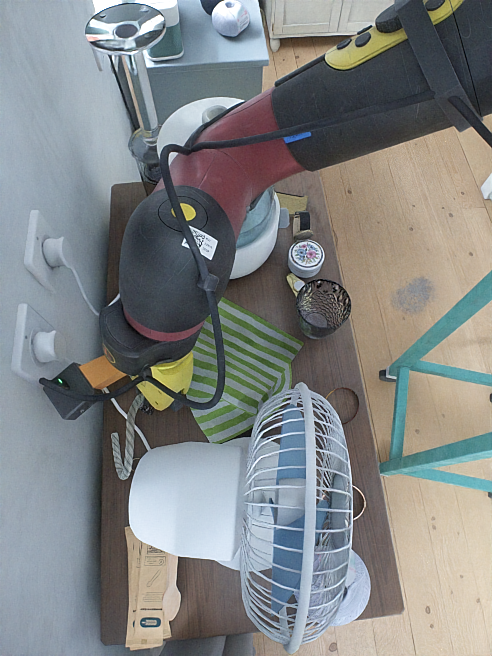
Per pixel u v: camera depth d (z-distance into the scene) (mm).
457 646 1224
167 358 433
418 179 1897
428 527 1355
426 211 1830
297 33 2128
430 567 1310
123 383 680
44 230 532
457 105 277
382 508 608
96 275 769
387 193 1866
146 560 565
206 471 364
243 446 624
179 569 579
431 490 1398
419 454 1034
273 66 2186
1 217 443
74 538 559
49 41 610
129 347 388
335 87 314
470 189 1877
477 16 252
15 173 482
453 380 1542
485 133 280
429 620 1253
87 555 598
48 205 573
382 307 1655
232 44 1086
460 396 1519
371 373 1554
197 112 564
